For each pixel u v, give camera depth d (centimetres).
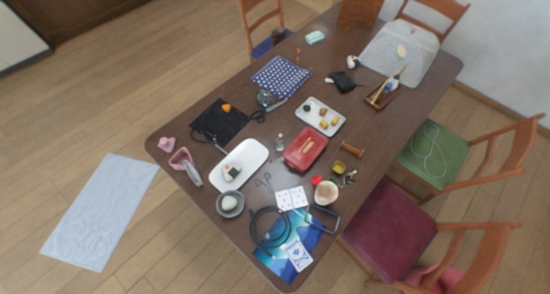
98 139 179.5
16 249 142.0
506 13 161.4
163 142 90.2
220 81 211.5
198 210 156.6
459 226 98.3
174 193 161.5
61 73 209.8
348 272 142.0
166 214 154.6
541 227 158.7
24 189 159.4
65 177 164.3
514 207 164.7
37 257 140.3
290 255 75.5
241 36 241.7
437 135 134.2
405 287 91.6
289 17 259.6
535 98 182.3
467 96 212.7
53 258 140.3
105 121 187.3
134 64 218.0
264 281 138.3
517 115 197.9
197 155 93.2
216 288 135.8
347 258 145.6
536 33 158.0
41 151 173.1
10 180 162.0
